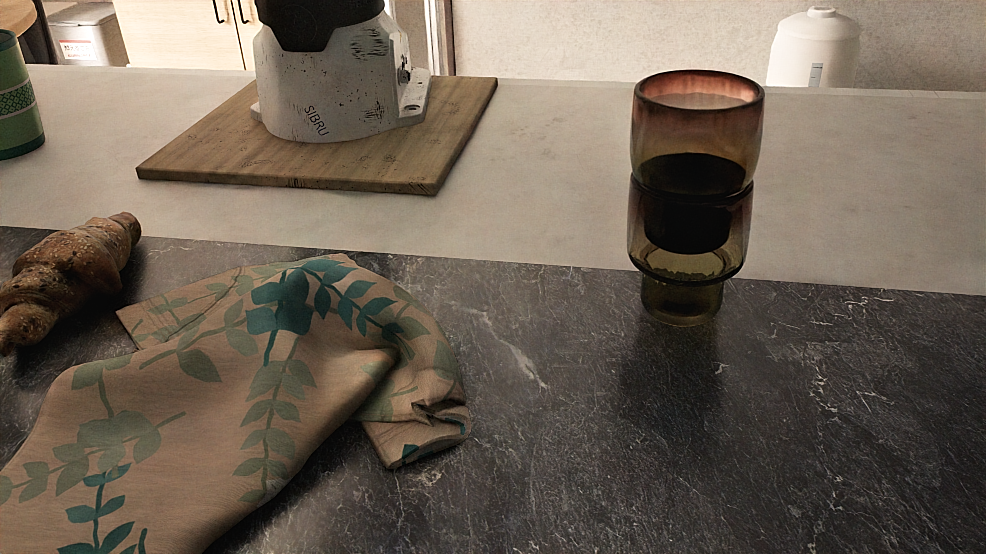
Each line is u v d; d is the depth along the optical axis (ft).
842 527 1.247
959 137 2.517
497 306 1.796
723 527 1.254
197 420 1.428
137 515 1.263
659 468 1.364
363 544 1.250
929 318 1.703
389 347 1.561
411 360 1.510
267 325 1.461
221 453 1.367
